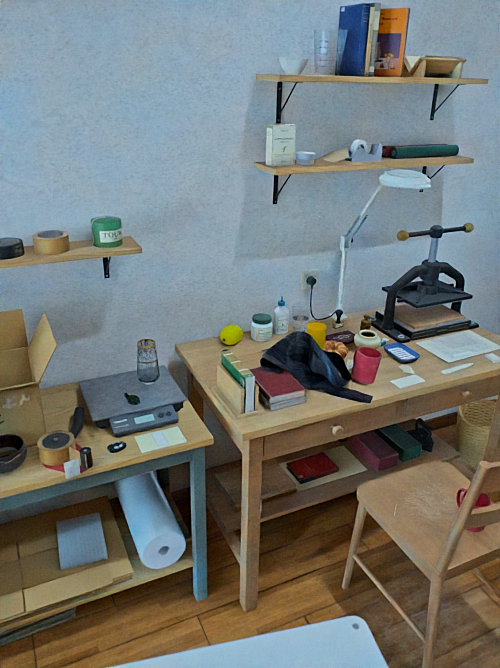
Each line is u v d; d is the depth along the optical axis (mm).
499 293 2796
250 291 2176
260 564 2152
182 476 2392
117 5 1611
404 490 1874
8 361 1781
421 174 1750
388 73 1917
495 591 1851
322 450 2466
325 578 2100
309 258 2232
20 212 1716
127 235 1885
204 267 2052
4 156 1639
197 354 2027
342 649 904
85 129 1703
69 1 1558
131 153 1787
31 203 1719
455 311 2302
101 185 1786
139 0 1630
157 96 1753
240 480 2220
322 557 2190
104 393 1841
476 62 2205
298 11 1835
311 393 1799
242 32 1786
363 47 1819
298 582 2081
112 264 1902
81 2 1571
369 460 2383
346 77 1813
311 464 2340
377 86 2063
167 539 1861
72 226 1798
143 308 2013
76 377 2007
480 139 2364
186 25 1709
